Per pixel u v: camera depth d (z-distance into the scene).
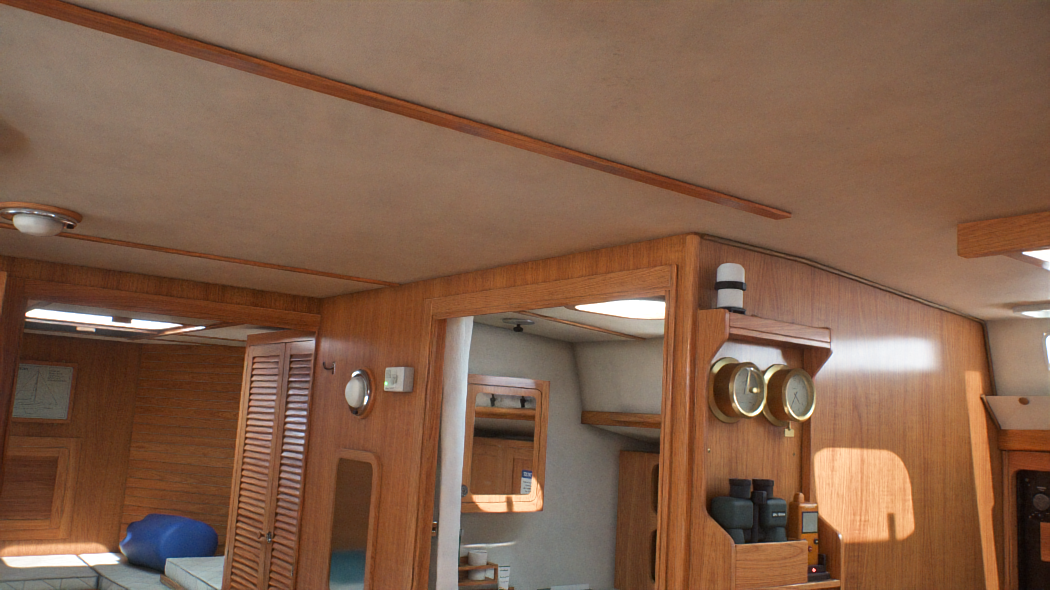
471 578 3.322
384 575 2.542
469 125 1.155
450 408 2.543
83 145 1.384
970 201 1.406
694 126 1.132
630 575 3.746
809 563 1.763
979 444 2.333
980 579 2.283
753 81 0.976
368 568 2.595
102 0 0.870
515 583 3.515
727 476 1.729
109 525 5.441
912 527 2.115
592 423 3.721
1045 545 2.329
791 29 0.845
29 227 1.865
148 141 1.342
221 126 1.247
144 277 2.811
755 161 1.264
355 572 2.671
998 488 2.375
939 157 1.198
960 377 2.302
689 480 1.673
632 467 3.820
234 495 3.867
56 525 5.258
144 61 1.022
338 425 2.914
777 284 1.882
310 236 2.019
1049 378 2.280
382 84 1.050
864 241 1.736
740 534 1.635
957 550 2.227
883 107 1.030
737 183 1.382
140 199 1.741
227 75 1.050
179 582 4.407
